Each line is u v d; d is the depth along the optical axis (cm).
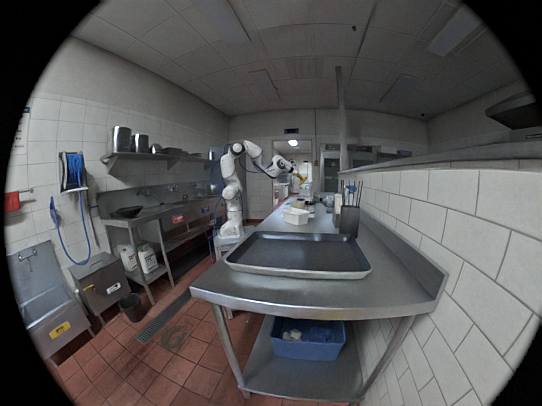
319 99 312.4
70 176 69.2
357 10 78.9
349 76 209.2
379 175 81.5
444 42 70.5
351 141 364.3
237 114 394.7
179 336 101.4
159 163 208.0
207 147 328.9
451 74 116.0
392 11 66.4
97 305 79.7
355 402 49.5
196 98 262.9
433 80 149.2
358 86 236.3
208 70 186.4
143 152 150.5
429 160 36.2
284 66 197.1
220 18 90.5
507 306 9.8
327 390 55.3
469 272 21.4
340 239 75.5
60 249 70.9
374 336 66.3
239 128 404.8
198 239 318.0
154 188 200.7
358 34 113.2
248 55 165.6
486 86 91.9
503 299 11.1
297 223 102.7
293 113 373.6
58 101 45.9
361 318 34.2
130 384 48.3
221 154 335.9
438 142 276.9
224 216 321.6
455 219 27.9
